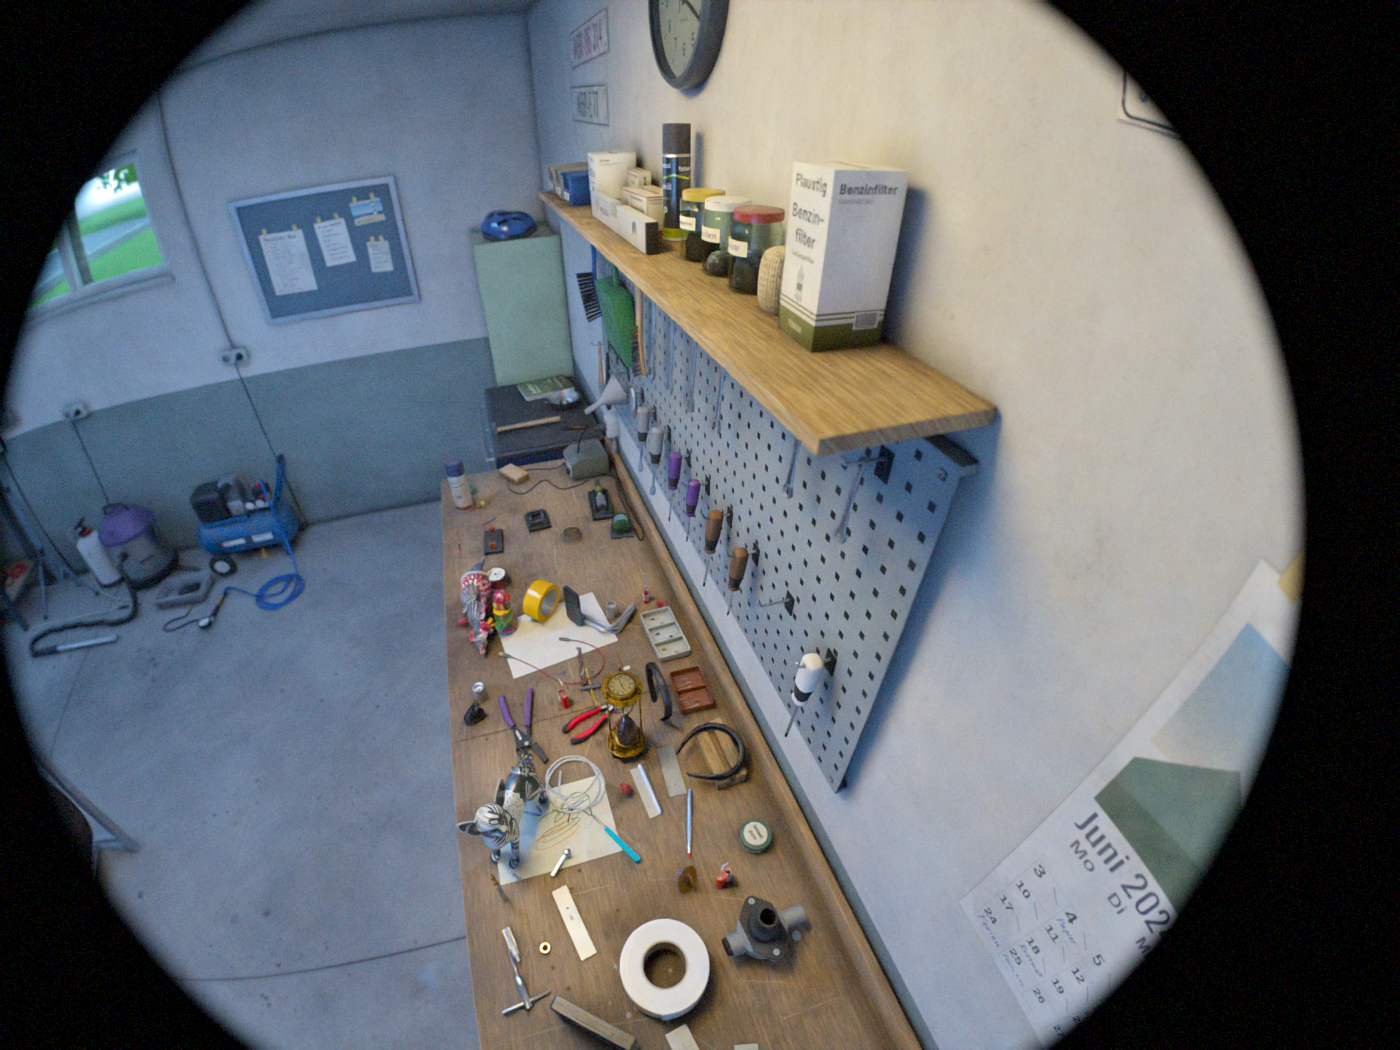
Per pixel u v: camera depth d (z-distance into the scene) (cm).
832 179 49.1
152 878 179.8
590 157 127.8
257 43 197.8
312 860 192.1
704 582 122.8
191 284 254.5
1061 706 48.4
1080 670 45.9
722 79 83.9
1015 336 46.2
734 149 86.0
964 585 58.5
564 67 183.9
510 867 109.8
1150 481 37.2
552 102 215.7
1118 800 43.0
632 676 119.0
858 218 51.7
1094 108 33.5
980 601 56.6
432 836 201.0
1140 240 33.7
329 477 337.9
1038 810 52.5
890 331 61.8
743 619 118.1
